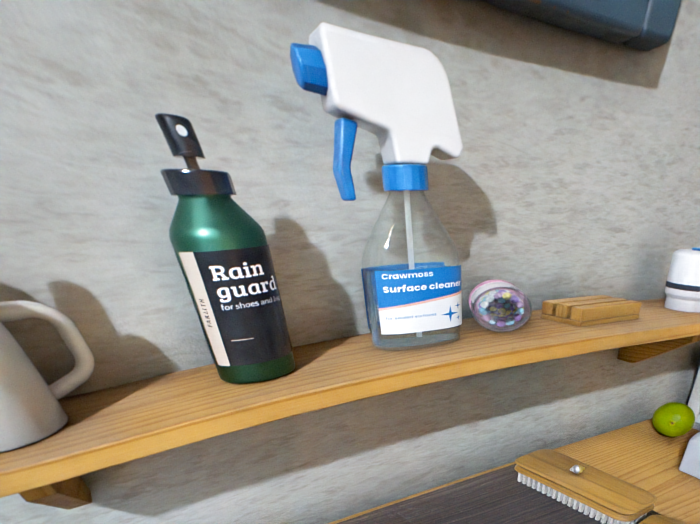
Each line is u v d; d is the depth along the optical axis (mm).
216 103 254
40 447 241
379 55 230
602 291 527
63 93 229
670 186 469
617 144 403
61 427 259
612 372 641
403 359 344
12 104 224
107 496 375
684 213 507
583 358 590
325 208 318
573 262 475
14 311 231
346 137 247
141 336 311
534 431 635
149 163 254
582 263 483
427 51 238
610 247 486
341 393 308
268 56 255
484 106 326
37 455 233
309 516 522
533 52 323
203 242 234
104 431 256
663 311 512
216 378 323
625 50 357
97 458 244
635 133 406
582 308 417
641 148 419
